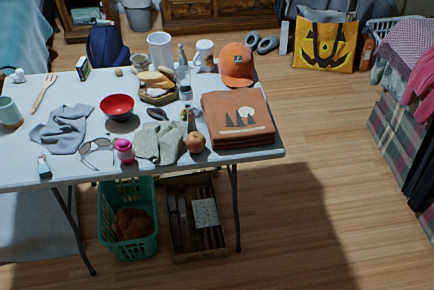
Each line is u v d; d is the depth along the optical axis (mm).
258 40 3561
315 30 3115
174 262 2254
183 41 3587
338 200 2598
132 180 2381
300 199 2589
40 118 1802
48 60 3200
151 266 2260
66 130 1748
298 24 3134
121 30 3648
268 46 3483
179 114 1858
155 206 2219
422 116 2237
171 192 2535
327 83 3318
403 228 2490
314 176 2710
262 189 2624
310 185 2662
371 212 2552
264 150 1745
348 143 2912
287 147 2861
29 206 2246
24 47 2574
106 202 2508
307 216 2512
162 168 1671
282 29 3356
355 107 3153
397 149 2660
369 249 2389
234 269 2272
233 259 2310
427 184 2296
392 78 2606
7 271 2203
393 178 2731
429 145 2306
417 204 2418
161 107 1881
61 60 3346
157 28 3693
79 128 1738
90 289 2163
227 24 3641
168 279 2218
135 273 2230
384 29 3498
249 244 2373
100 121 1808
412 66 2350
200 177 2572
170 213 2447
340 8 3207
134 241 2084
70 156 1676
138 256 2290
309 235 2429
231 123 1747
